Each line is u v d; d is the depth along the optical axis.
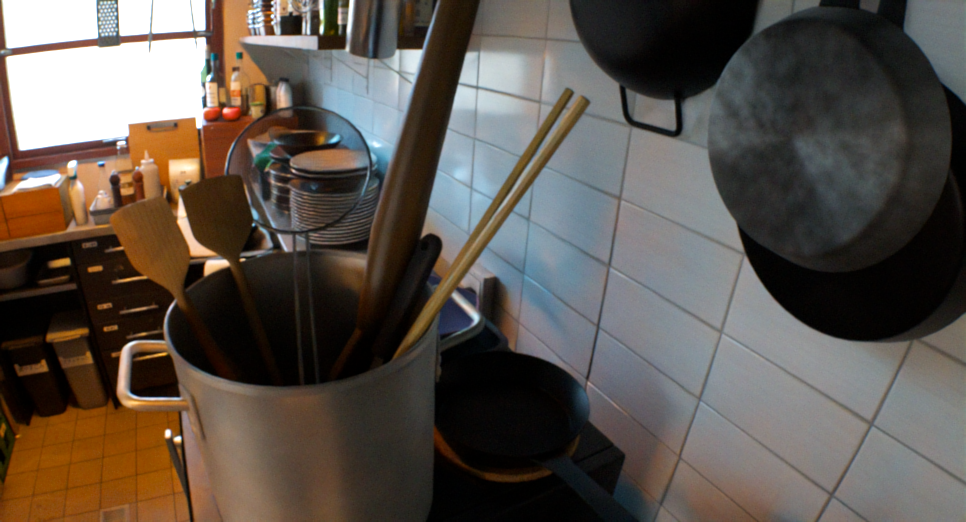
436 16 0.388
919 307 0.322
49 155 1.833
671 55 0.493
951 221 0.286
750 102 0.387
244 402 0.298
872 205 0.303
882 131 0.288
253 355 0.480
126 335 2.019
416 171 0.404
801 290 0.424
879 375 0.409
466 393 0.611
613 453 0.542
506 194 0.371
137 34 1.856
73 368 1.958
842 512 0.447
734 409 0.568
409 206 0.409
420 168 0.405
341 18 0.874
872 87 0.288
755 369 0.537
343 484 0.340
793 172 0.361
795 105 0.348
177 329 0.365
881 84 0.282
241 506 0.347
